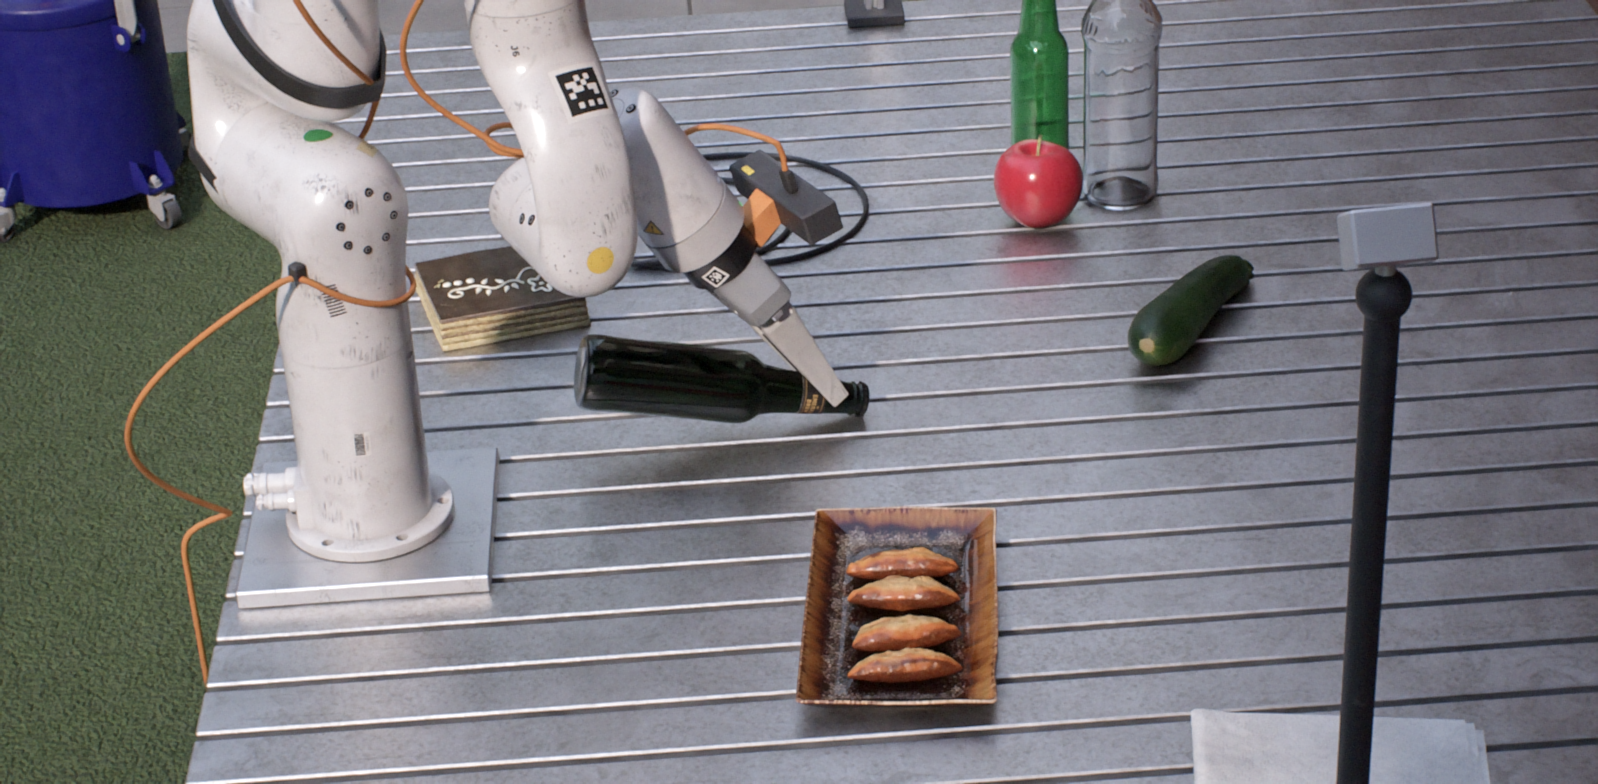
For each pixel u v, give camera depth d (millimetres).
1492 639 1952
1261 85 2789
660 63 2899
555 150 1963
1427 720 1868
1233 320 2367
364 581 2052
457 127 2782
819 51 2908
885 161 2670
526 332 2394
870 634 1950
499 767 1883
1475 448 2172
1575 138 2649
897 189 2615
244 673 1983
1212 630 1976
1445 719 1868
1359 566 1470
